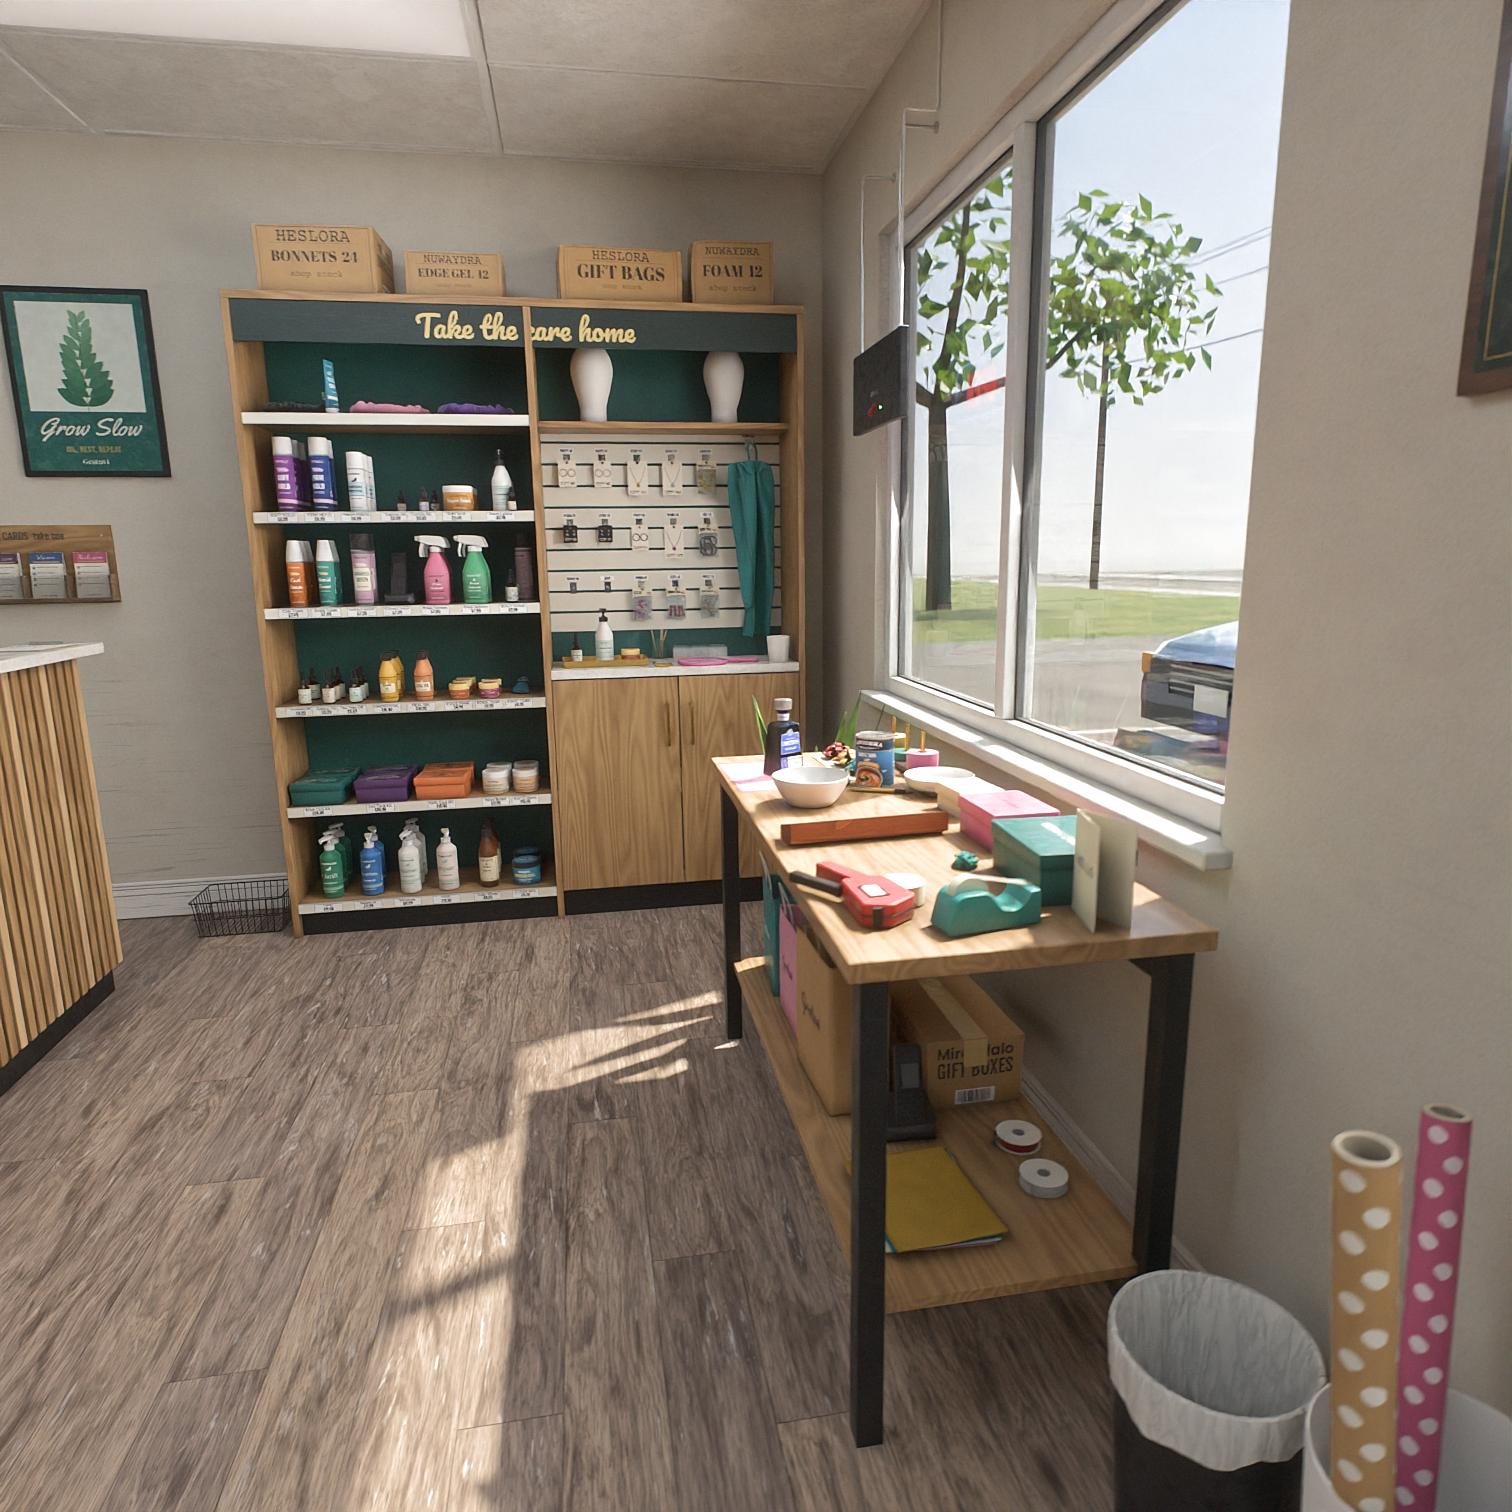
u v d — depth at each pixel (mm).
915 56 2576
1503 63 968
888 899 1378
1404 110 1104
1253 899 1425
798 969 2043
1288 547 1319
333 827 3560
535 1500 1360
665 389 3566
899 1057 1797
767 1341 1629
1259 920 1414
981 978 2449
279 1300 1736
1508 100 964
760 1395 1525
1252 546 1389
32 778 2565
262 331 3020
